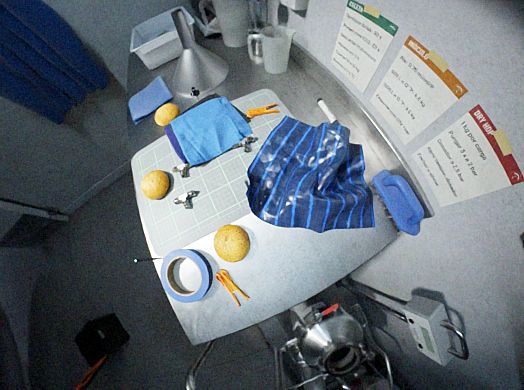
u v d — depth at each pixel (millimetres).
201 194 372
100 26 419
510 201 126
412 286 438
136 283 1136
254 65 492
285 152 387
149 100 456
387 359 451
